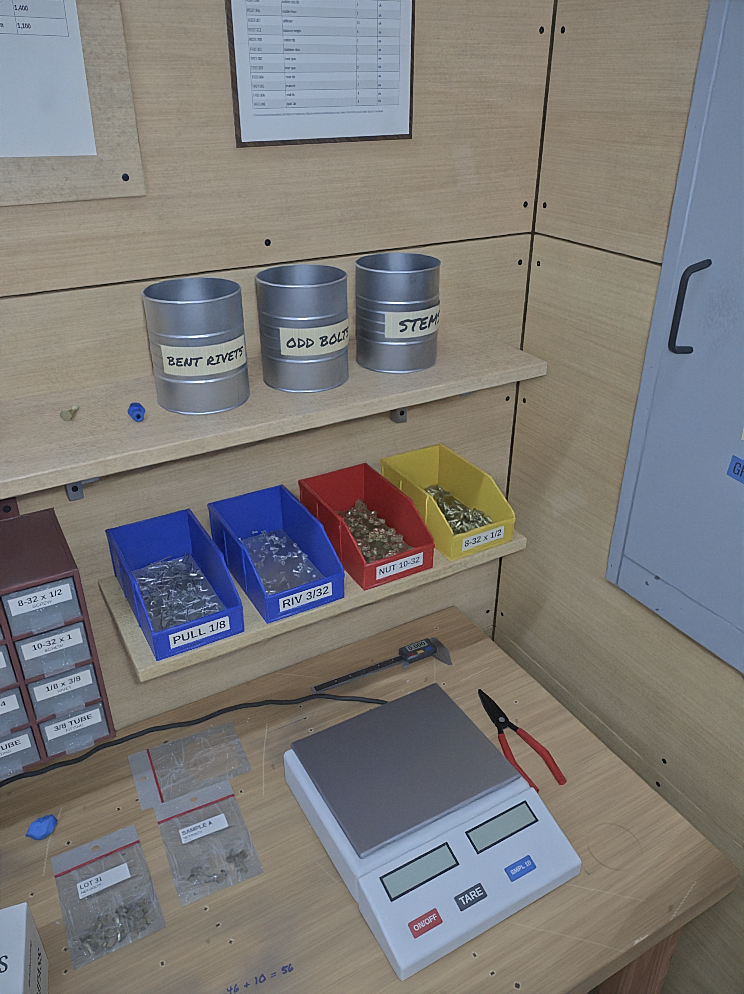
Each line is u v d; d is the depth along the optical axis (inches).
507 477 51.94
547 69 40.09
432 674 47.80
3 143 28.92
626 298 38.84
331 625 49.05
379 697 46.07
